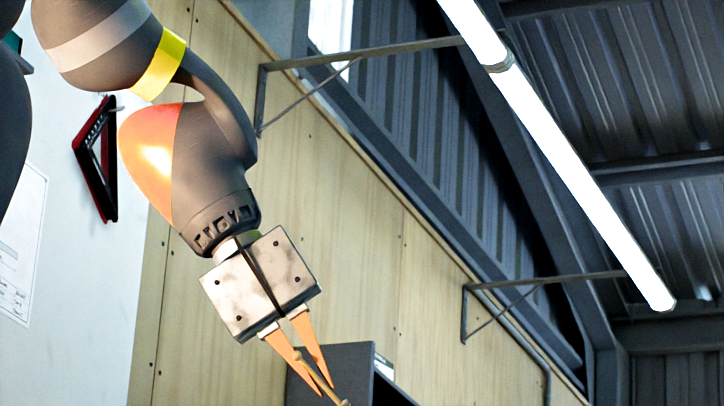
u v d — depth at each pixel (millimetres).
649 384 7256
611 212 4650
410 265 4850
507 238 6511
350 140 4523
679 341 7272
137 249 3410
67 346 3147
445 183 5952
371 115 5201
